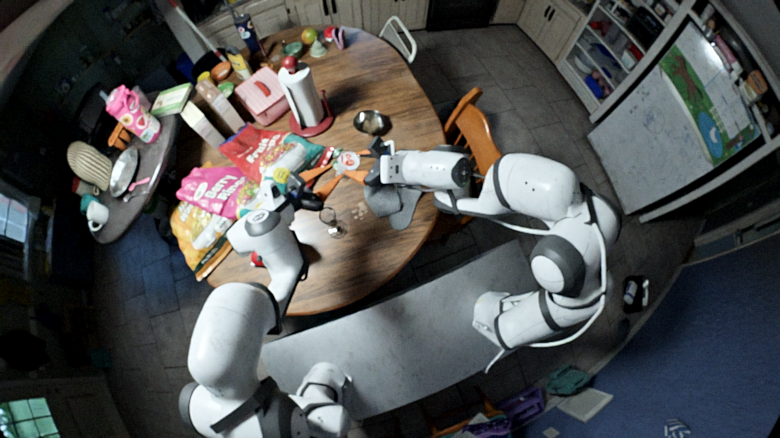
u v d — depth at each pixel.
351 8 1.788
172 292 1.575
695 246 1.647
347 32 1.286
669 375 0.622
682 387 0.429
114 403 1.088
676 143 0.966
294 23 1.746
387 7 1.882
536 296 0.523
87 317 1.305
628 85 1.388
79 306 1.156
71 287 1.208
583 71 1.891
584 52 1.701
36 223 0.720
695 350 0.543
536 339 0.521
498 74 2.169
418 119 1.097
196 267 0.852
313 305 0.880
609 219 0.328
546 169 0.367
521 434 1.155
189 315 1.533
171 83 1.815
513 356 1.486
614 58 1.505
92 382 0.916
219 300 0.318
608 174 1.824
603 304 0.321
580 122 2.045
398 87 1.151
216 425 0.213
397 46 1.312
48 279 0.779
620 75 1.635
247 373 0.275
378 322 0.905
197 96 1.177
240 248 0.543
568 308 0.376
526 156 0.419
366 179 0.696
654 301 1.520
